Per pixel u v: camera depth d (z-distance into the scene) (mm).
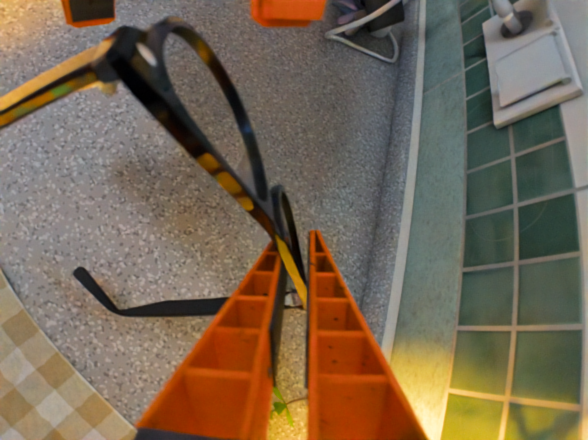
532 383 181
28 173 200
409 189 361
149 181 247
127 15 260
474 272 257
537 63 252
